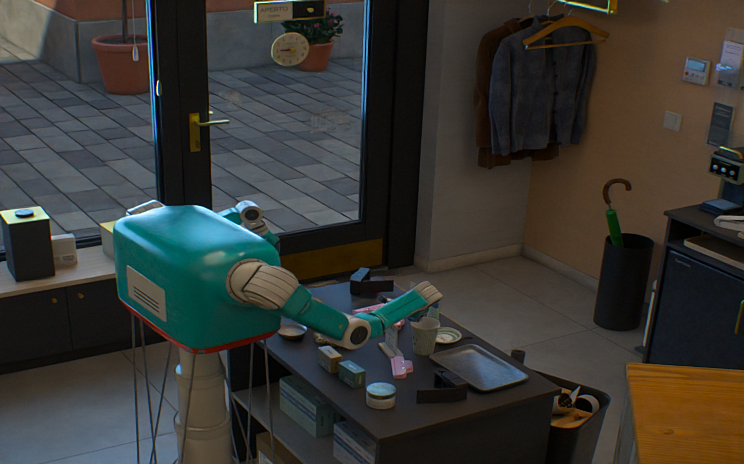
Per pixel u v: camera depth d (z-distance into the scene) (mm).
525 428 2998
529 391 2963
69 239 4428
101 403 4216
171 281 2544
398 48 4984
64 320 4407
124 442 3958
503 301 5186
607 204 4628
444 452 2880
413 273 5481
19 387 4315
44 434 3992
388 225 5403
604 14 4839
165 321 2626
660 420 2654
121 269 2763
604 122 4998
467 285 5354
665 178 4754
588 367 4576
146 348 4660
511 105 4815
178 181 4732
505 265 5600
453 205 5378
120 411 4164
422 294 2909
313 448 3250
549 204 5464
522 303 5168
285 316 2540
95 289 4416
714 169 4020
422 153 5288
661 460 2486
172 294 2559
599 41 4747
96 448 3915
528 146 4983
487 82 4840
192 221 2722
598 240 5215
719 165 3996
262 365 3570
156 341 4701
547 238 5538
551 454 3353
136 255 2664
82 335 4477
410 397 2922
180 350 2807
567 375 4508
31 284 4280
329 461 3186
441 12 4900
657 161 4772
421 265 5505
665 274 4191
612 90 4907
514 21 4797
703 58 4420
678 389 2802
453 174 5295
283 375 3631
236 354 3500
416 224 5475
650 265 4953
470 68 5076
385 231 5418
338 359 3028
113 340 4558
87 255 4570
